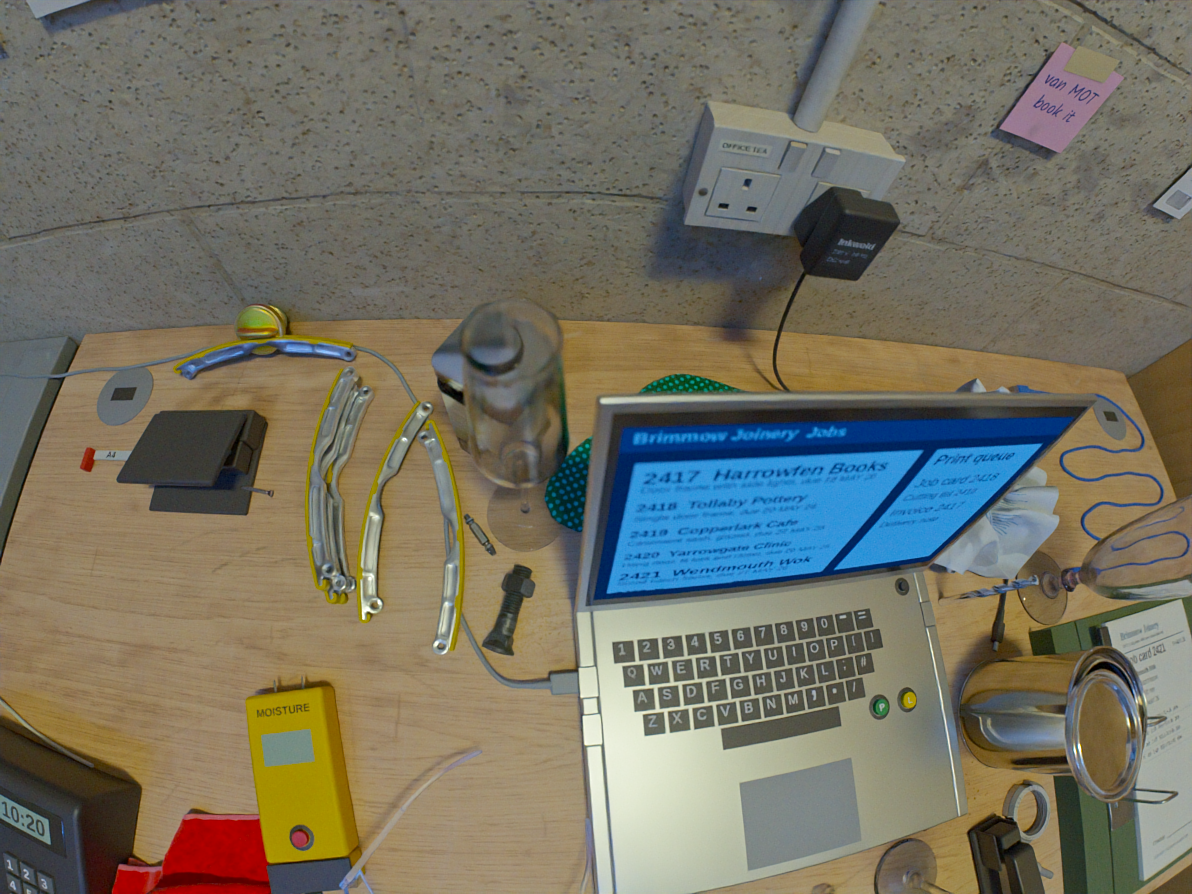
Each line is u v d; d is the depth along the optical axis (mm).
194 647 353
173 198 332
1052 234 376
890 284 463
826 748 347
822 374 518
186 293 437
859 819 323
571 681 362
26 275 371
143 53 223
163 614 360
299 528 405
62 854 222
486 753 347
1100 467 508
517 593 379
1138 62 213
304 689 330
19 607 339
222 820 299
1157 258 379
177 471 356
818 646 380
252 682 349
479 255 431
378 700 355
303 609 378
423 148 326
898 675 373
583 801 338
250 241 388
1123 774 242
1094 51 214
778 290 479
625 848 310
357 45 251
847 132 301
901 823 322
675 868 305
